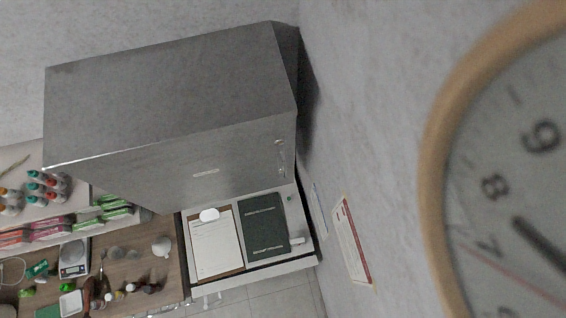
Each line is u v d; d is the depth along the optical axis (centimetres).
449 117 19.7
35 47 64.0
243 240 147.7
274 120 65.7
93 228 112.5
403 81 32.3
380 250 54.5
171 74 67.6
